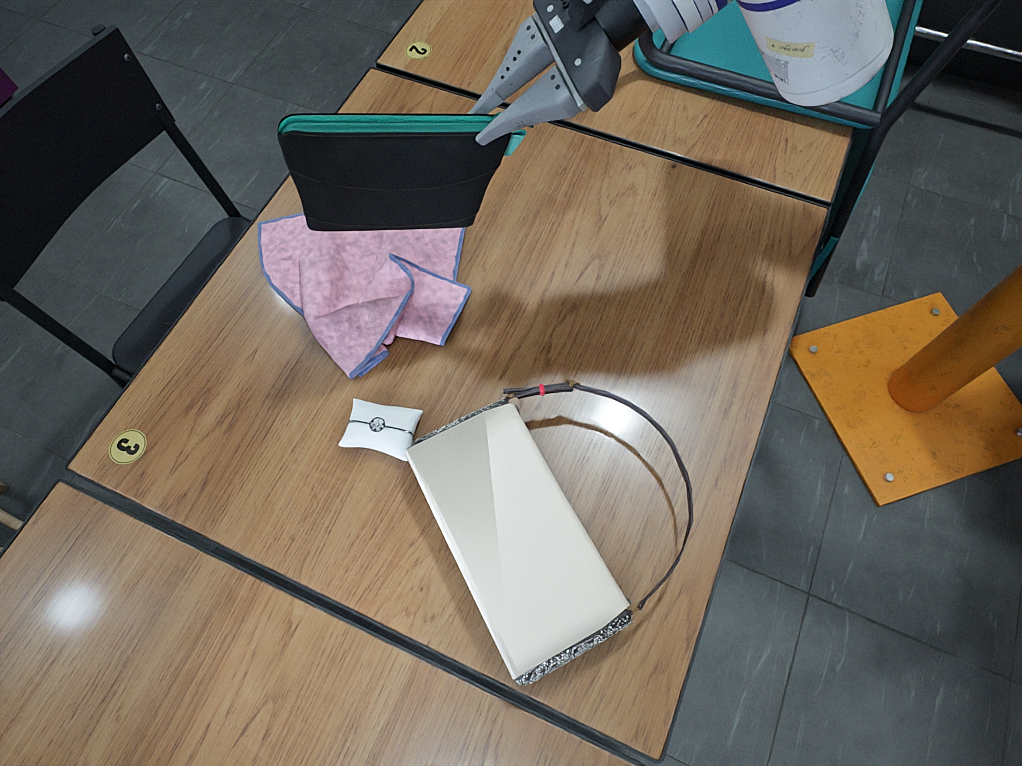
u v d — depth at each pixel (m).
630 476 0.709
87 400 1.583
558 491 0.647
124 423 0.749
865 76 0.561
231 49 2.113
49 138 0.924
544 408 0.745
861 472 1.451
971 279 1.676
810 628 1.326
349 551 0.681
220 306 0.814
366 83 0.979
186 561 0.680
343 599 0.660
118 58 0.950
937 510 1.423
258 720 0.615
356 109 0.956
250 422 0.746
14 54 2.125
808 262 0.823
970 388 1.532
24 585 0.673
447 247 0.840
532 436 0.731
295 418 0.747
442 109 0.952
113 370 1.124
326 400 0.756
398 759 0.598
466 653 0.636
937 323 1.608
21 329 1.673
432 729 0.608
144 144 1.055
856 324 1.612
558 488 0.650
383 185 0.592
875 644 1.311
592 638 0.591
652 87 0.962
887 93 0.899
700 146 0.910
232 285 0.827
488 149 0.607
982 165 1.837
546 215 0.864
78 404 1.578
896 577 1.365
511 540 0.627
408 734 0.607
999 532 1.400
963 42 0.747
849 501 1.436
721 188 0.877
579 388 0.700
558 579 0.610
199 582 0.670
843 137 0.912
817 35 0.526
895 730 1.245
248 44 2.121
